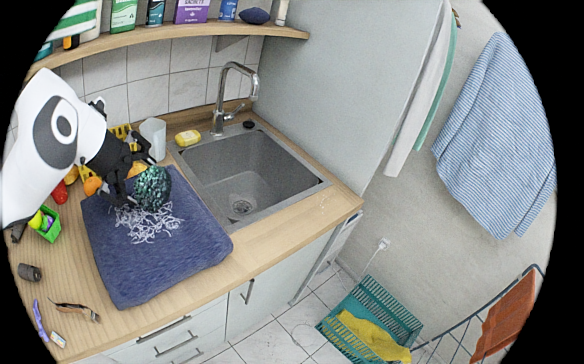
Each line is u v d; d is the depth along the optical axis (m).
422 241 1.139
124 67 0.590
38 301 0.305
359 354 1.097
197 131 0.871
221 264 0.528
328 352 1.211
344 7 0.569
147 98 0.722
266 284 0.813
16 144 0.158
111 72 0.568
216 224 0.539
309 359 1.167
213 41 0.739
